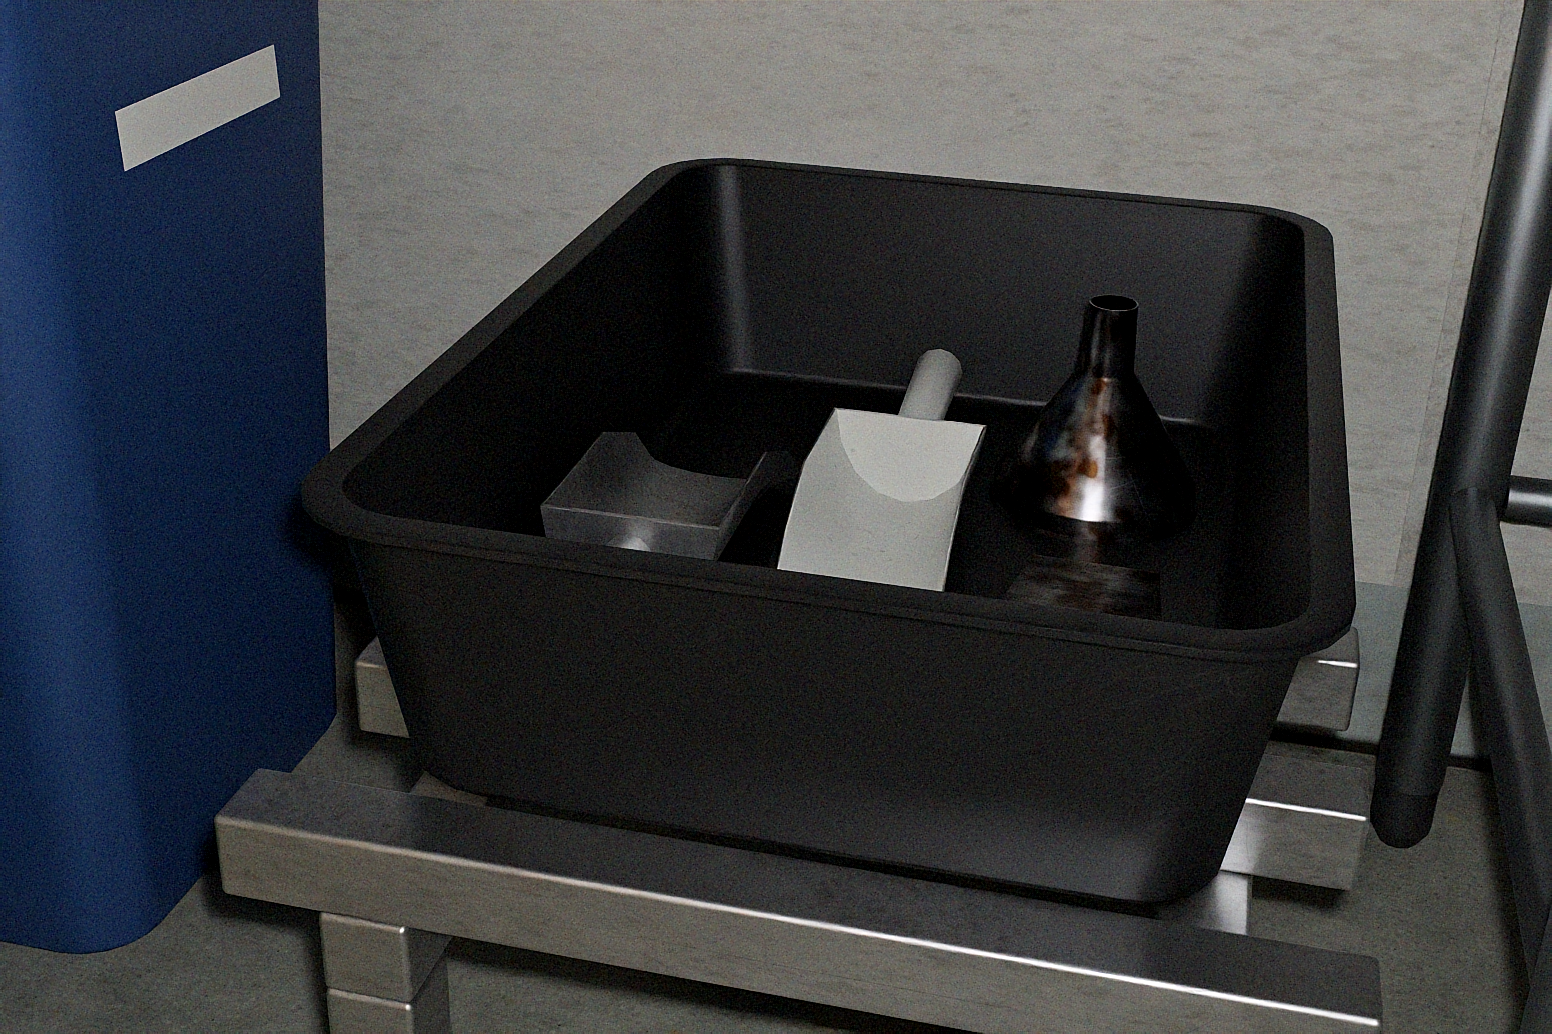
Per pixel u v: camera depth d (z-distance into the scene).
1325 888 1.139
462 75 1.221
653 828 1.178
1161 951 0.674
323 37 1.233
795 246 1.120
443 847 0.720
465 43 1.211
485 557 0.661
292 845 0.730
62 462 0.914
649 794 0.722
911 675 0.659
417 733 0.743
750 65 1.172
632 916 0.704
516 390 0.870
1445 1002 1.048
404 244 1.283
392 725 0.854
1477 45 1.065
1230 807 0.673
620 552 0.659
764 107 1.181
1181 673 0.630
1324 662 0.866
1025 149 1.152
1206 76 1.108
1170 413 1.096
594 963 1.060
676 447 1.053
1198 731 0.643
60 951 1.053
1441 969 1.073
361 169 1.267
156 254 0.954
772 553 0.939
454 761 0.739
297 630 1.190
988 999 0.680
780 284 1.129
